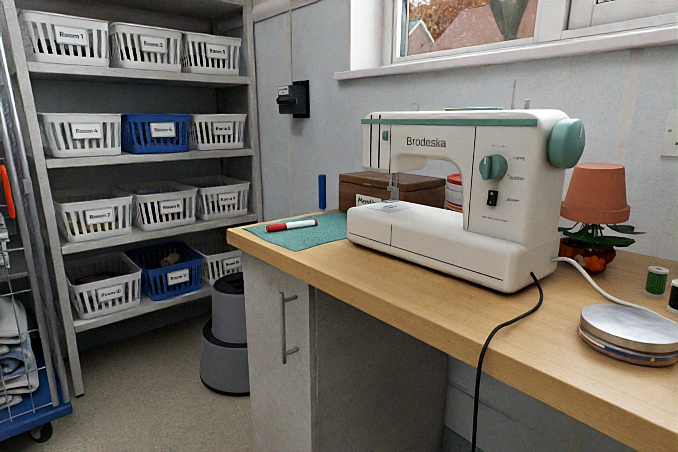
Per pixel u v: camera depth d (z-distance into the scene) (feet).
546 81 3.150
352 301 2.355
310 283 2.656
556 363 1.607
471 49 4.124
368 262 2.696
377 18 4.828
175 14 6.475
